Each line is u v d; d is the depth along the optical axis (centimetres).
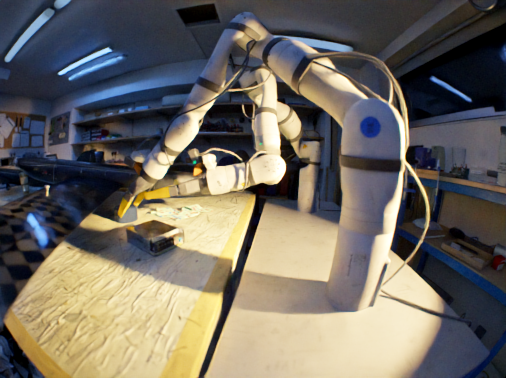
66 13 60.0
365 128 21.3
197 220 63.0
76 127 244.5
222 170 49.1
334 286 26.4
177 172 85.0
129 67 200.1
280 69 32.4
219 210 76.9
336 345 17.8
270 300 28.7
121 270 29.0
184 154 274.7
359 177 22.9
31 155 194.7
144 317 19.4
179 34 148.0
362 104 21.4
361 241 22.9
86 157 94.2
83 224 46.3
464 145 66.3
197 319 21.0
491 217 43.9
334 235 57.6
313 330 21.3
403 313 20.2
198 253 40.3
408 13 72.7
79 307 16.5
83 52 128.5
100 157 130.0
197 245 44.3
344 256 25.0
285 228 64.7
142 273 29.6
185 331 18.5
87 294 19.8
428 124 99.9
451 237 62.4
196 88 43.2
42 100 200.0
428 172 66.7
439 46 73.0
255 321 23.8
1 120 109.5
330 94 29.3
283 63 30.8
